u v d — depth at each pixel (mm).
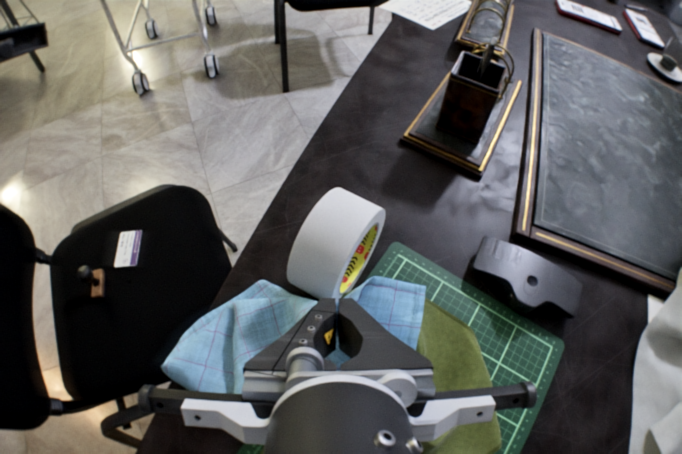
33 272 668
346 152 514
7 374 471
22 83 1792
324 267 323
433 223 461
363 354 170
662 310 375
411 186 488
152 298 672
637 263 425
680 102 638
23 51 247
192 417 139
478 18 674
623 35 803
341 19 2075
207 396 147
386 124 546
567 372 369
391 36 678
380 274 421
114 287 680
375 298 385
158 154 1480
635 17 853
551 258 442
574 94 599
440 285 416
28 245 665
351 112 556
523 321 397
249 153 1491
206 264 730
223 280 726
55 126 1577
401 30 693
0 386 440
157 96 1677
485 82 486
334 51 1885
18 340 545
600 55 696
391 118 553
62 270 690
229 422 135
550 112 565
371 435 103
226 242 1184
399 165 506
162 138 1528
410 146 523
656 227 457
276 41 1892
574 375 367
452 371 361
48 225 1283
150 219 762
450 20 730
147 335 635
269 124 1579
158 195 800
